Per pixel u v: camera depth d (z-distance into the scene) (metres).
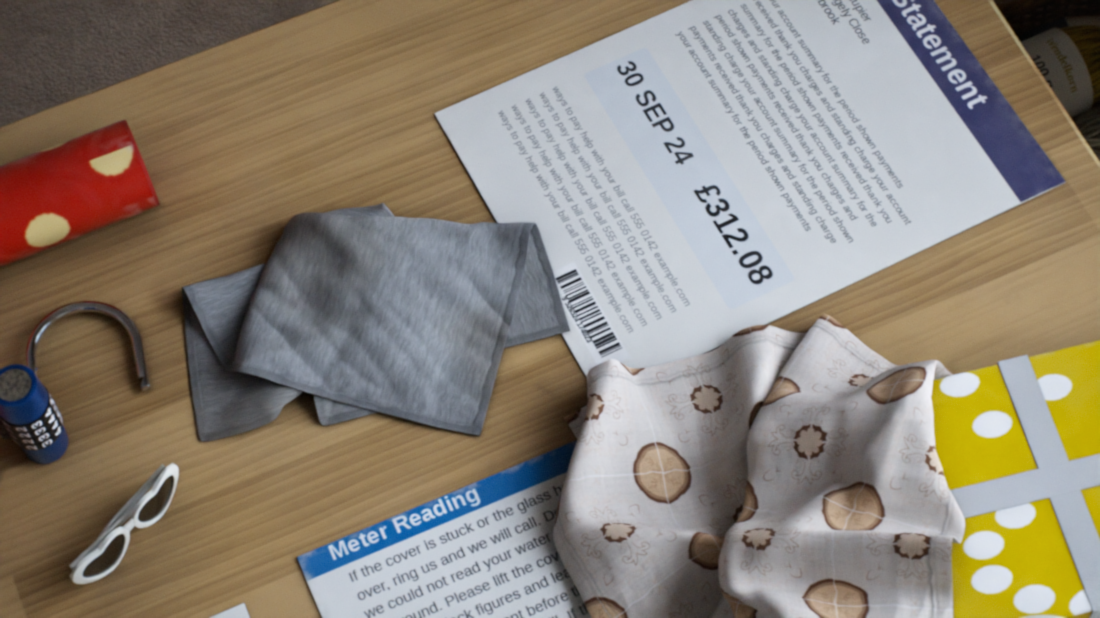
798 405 1.154
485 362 1.212
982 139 1.272
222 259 1.251
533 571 1.156
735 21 1.316
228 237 1.257
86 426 1.204
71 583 1.162
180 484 1.187
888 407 1.125
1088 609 1.087
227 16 2.234
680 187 1.263
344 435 1.197
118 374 1.219
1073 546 1.102
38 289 1.245
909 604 1.089
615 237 1.249
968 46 1.304
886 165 1.266
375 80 1.305
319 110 1.296
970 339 1.214
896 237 1.244
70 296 1.242
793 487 1.142
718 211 1.255
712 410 1.196
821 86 1.292
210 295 1.230
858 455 1.120
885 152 1.270
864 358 1.207
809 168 1.266
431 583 1.155
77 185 1.220
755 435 1.152
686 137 1.279
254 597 1.155
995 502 1.114
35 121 1.298
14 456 1.197
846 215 1.251
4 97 2.196
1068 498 1.114
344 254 1.227
